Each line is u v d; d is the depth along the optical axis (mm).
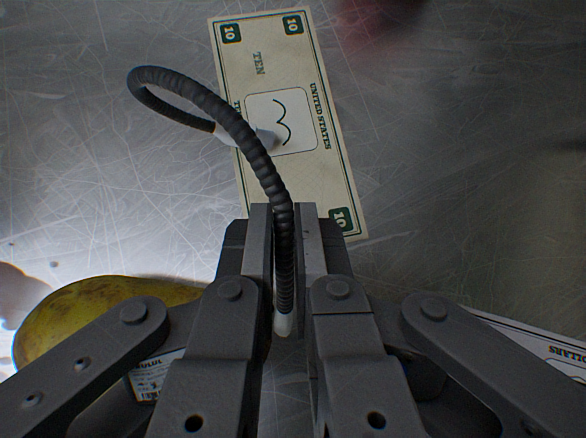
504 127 229
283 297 129
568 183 221
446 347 67
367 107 227
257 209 111
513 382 61
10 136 210
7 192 202
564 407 57
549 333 197
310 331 81
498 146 225
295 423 181
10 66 221
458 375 65
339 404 52
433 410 77
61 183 205
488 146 225
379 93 230
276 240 114
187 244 200
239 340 68
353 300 77
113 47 228
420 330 70
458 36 243
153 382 74
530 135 228
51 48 225
